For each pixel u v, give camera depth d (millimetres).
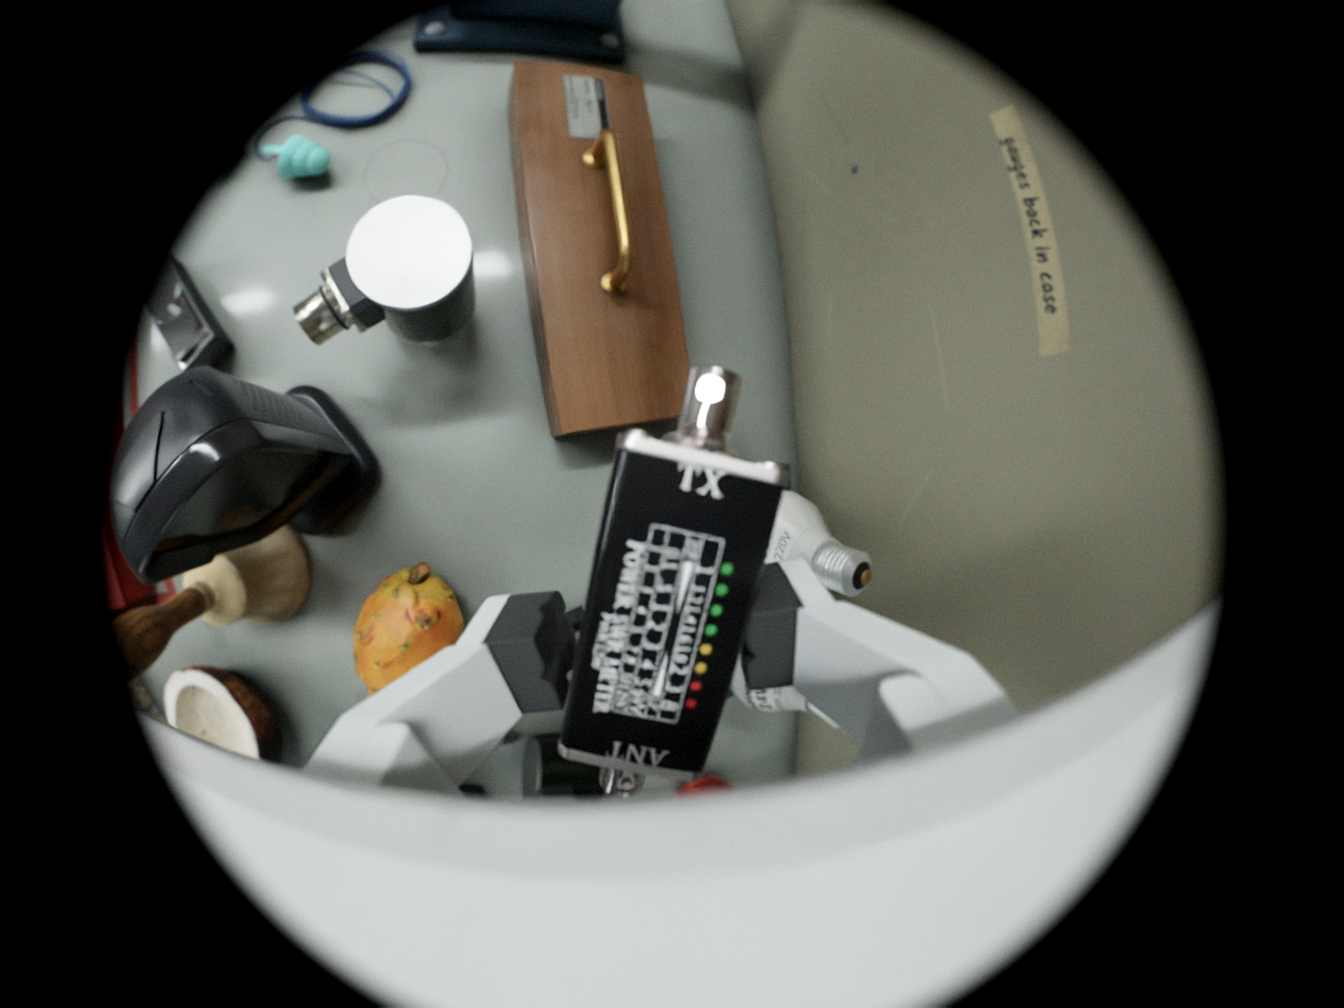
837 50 174
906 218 199
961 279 183
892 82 157
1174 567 105
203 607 120
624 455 51
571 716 55
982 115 123
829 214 251
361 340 194
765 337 321
